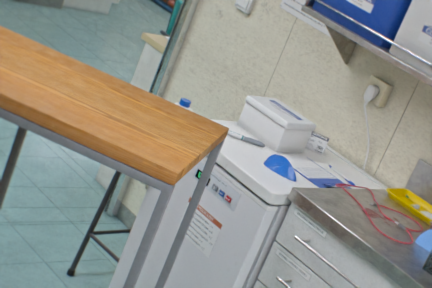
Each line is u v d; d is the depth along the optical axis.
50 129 2.265
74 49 6.350
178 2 4.922
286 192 2.809
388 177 3.252
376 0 3.002
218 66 3.837
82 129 2.252
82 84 2.556
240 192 2.857
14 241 3.696
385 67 3.277
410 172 3.192
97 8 7.487
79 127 2.256
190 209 2.765
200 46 3.913
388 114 3.261
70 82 2.533
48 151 4.624
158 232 3.103
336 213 2.719
